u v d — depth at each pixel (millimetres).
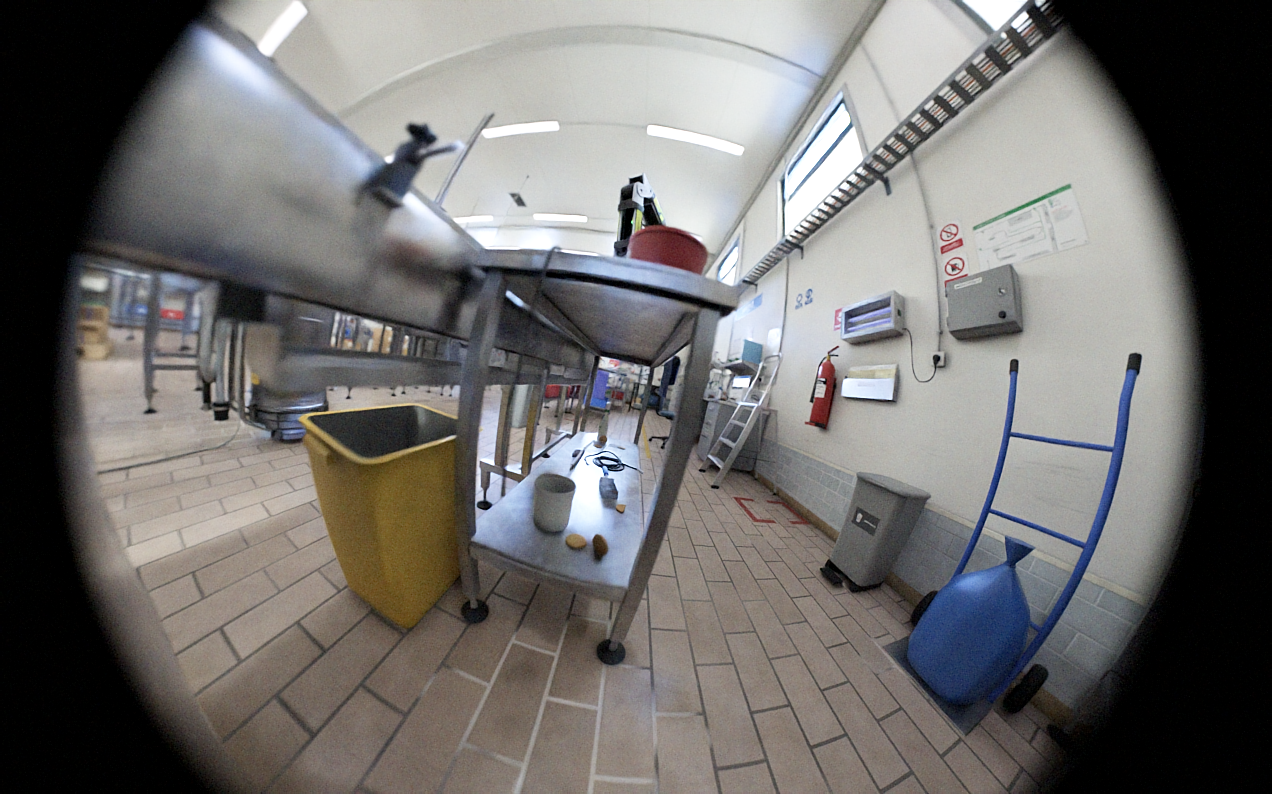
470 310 391
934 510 544
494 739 161
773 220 2682
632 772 150
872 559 612
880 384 1003
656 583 738
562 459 1054
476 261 342
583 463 1071
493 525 479
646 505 1383
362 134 1669
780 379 2301
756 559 934
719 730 228
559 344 970
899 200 747
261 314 69
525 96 1879
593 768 151
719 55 1111
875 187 909
